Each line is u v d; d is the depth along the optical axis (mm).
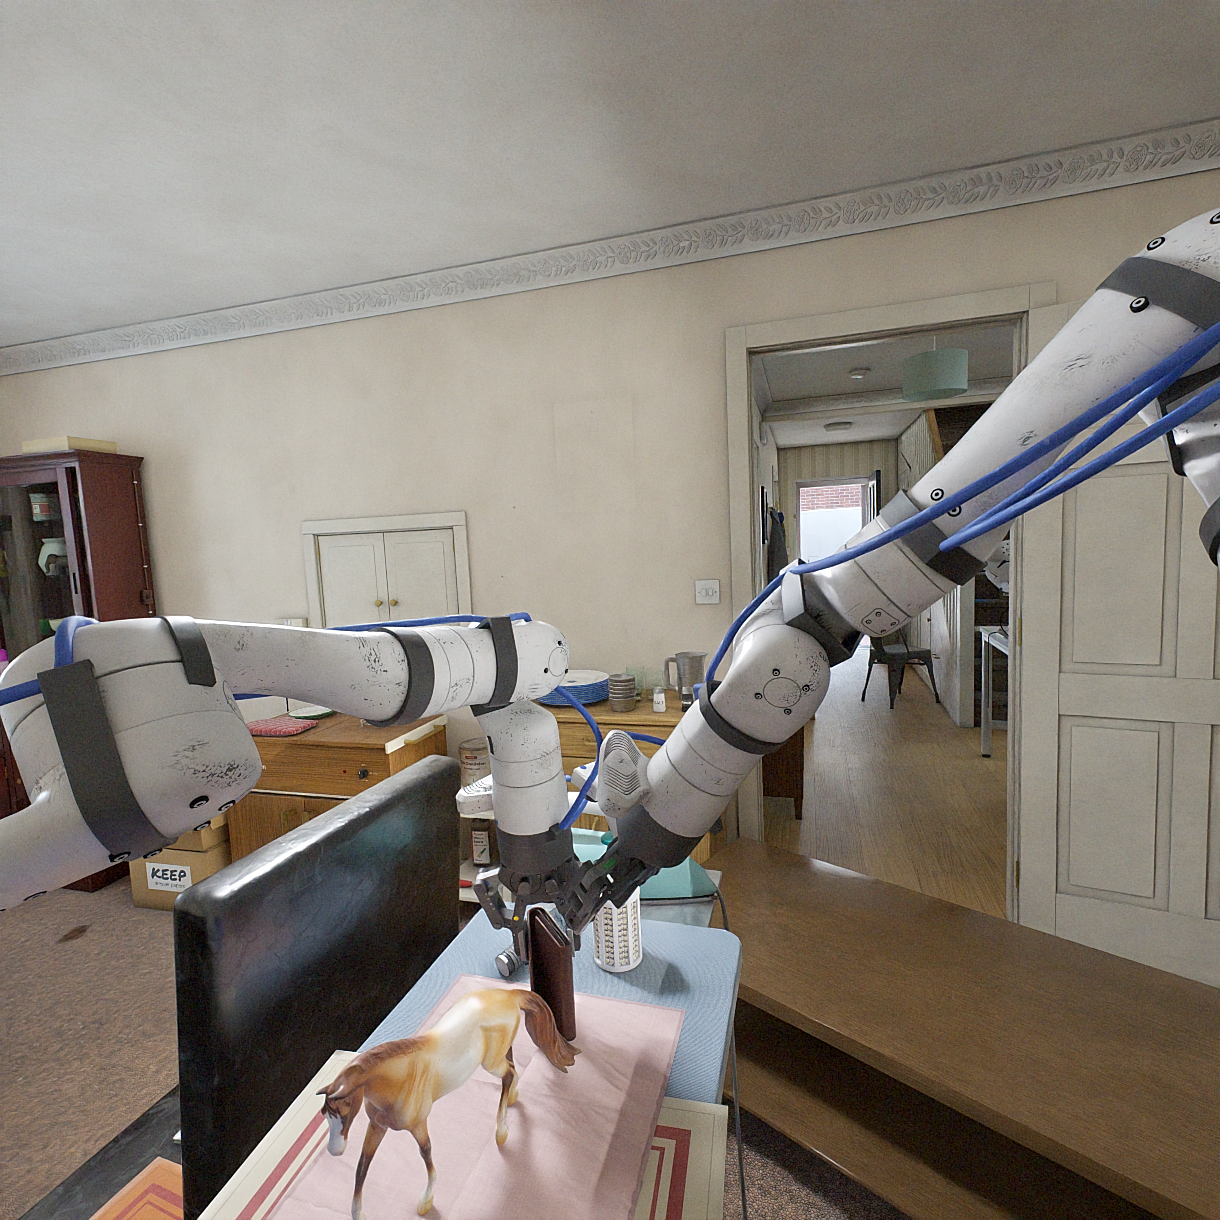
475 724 2718
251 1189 539
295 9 1279
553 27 1346
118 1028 2000
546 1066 646
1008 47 1468
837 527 10643
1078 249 1960
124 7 1263
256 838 2525
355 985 834
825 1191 1405
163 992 2153
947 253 2056
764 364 4007
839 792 3533
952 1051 1198
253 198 1929
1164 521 1880
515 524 2572
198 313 2787
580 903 584
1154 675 1932
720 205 2082
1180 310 336
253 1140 697
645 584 2446
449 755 2770
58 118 1564
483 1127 582
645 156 1801
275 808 2483
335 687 438
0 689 313
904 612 441
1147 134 1816
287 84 1476
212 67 1419
